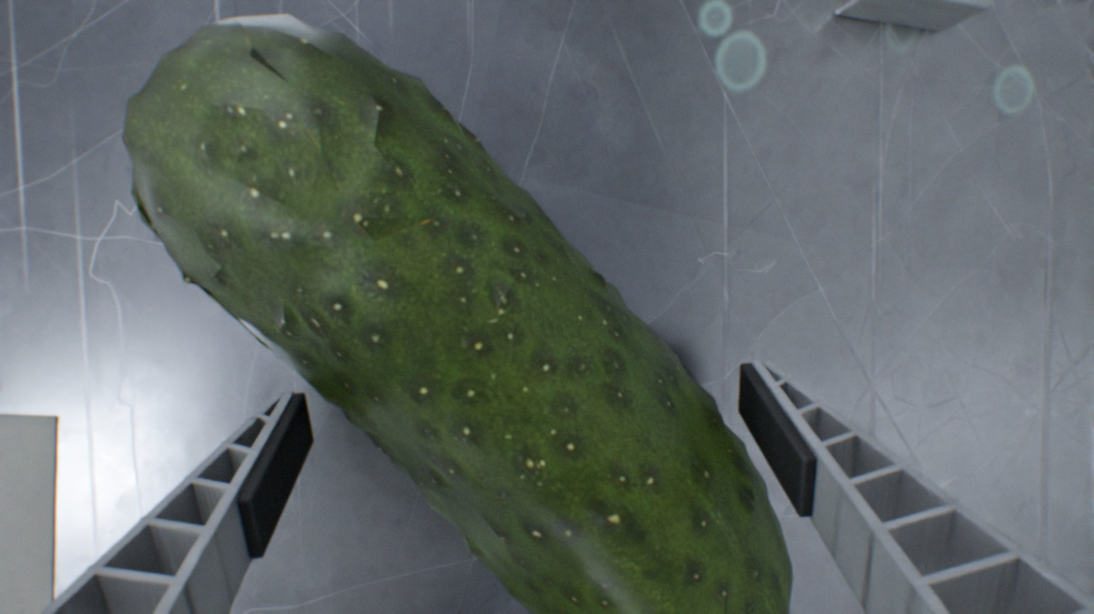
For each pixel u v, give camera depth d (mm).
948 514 96
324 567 156
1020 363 167
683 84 157
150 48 147
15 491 149
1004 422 167
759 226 160
